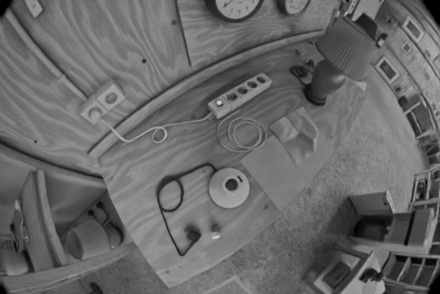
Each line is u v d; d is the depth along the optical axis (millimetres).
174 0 234
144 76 399
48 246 147
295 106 527
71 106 273
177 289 972
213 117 520
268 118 512
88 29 161
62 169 356
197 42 398
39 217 171
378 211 756
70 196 480
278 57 629
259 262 1055
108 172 469
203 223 411
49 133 251
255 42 561
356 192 1178
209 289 975
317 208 1177
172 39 347
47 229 172
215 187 426
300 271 976
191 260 372
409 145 1274
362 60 223
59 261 145
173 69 453
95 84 293
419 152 1178
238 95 498
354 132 1415
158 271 356
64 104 248
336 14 538
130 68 340
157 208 427
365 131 1414
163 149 489
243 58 592
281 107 526
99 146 453
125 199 437
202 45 420
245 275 1017
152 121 527
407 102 1315
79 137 368
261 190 435
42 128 218
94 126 394
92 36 184
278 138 484
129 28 237
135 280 983
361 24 248
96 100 298
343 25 199
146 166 472
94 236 396
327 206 1172
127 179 459
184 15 285
